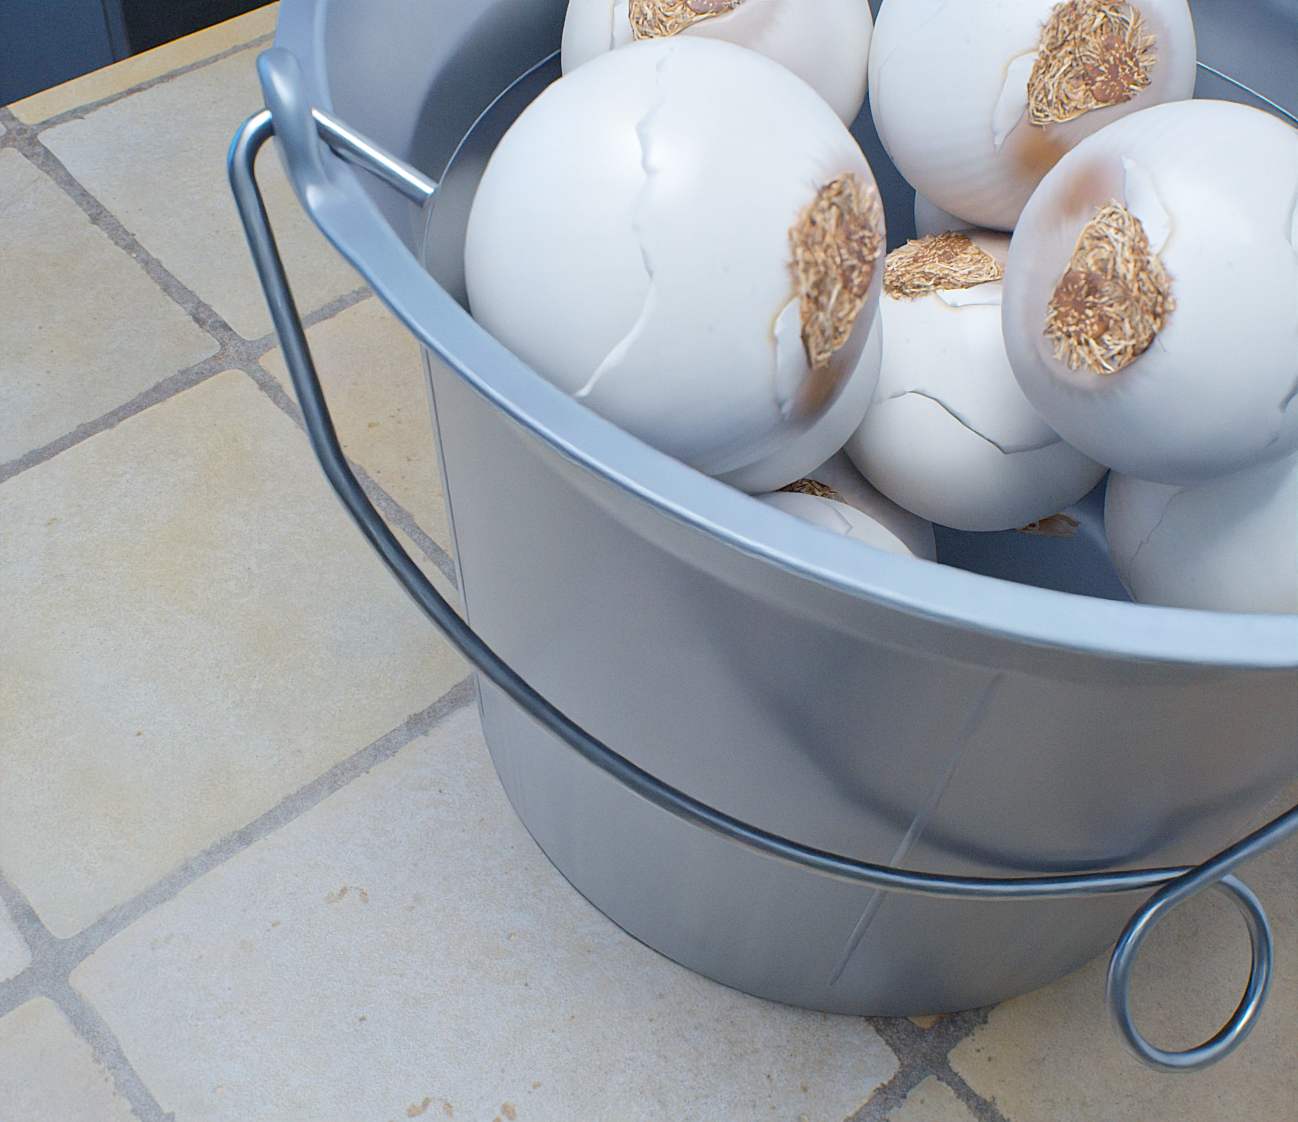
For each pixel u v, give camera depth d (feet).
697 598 0.906
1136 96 1.120
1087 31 1.088
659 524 0.845
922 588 0.719
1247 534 1.112
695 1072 1.329
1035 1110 1.328
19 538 1.636
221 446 1.738
